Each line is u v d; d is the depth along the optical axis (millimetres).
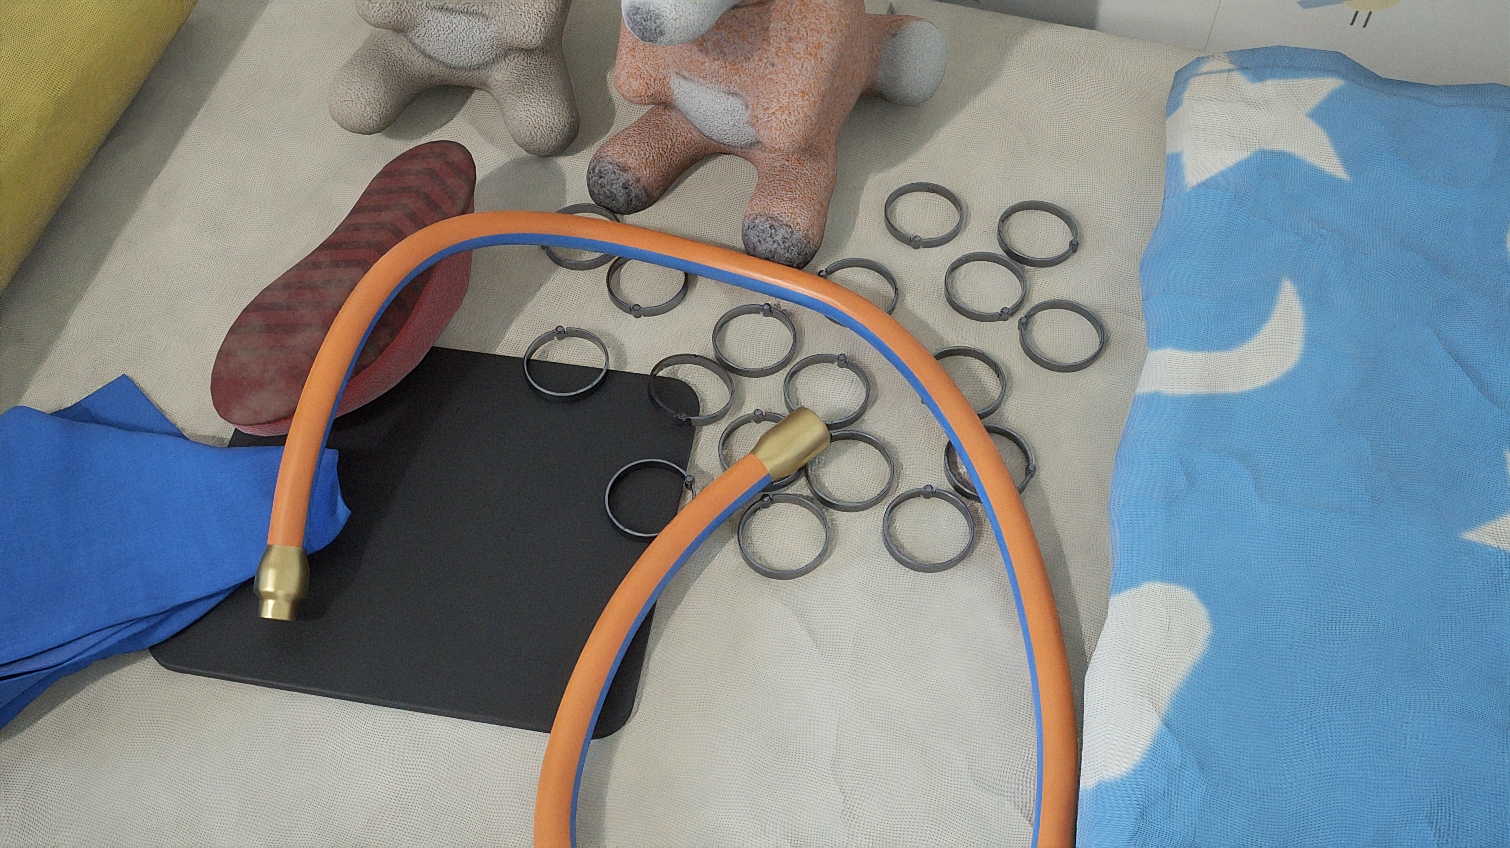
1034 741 583
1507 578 569
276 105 786
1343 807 515
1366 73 731
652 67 695
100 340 697
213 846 557
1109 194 747
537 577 620
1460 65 823
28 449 635
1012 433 659
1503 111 706
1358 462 591
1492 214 669
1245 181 683
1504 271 655
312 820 564
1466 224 665
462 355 686
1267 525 579
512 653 600
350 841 559
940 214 740
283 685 592
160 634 599
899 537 635
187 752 579
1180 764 524
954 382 682
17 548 618
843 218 739
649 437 660
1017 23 827
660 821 564
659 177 735
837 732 585
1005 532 616
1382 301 642
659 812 566
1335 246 660
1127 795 522
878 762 578
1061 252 726
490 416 666
